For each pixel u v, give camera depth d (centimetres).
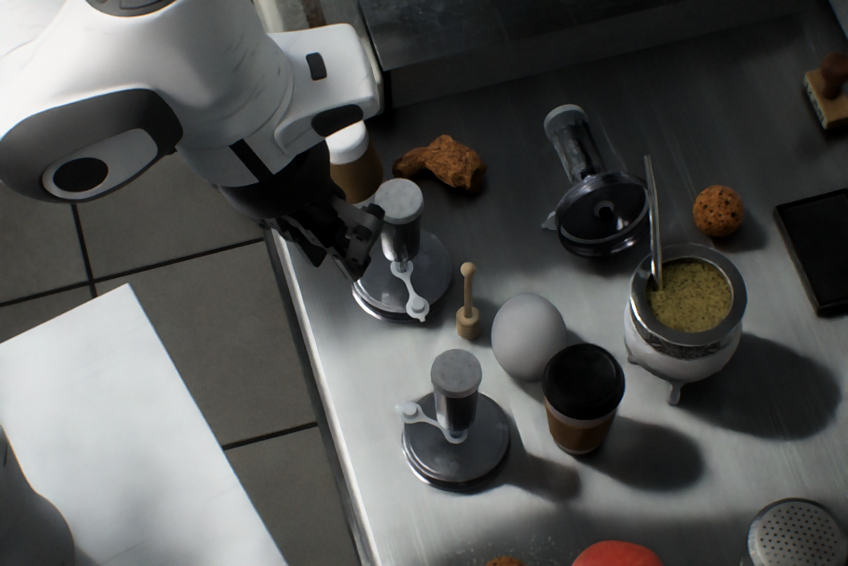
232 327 277.8
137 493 176.1
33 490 166.5
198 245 284.3
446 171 179.8
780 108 185.7
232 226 285.8
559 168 182.8
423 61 181.3
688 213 180.2
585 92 186.8
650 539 164.9
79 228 286.3
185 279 281.7
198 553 173.2
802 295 175.9
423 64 181.6
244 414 271.3
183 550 173.4
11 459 155.9
